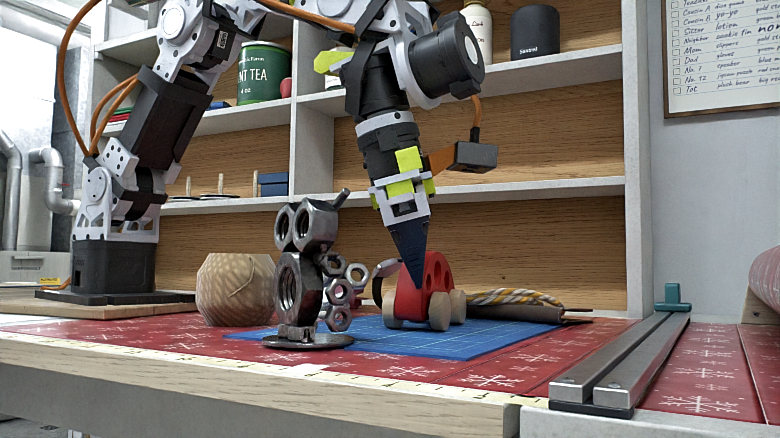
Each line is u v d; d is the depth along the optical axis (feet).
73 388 1.805
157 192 2.492
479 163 1.856
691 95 2.772
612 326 2.066
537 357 1.331
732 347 1.548
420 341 1.529
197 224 4.337
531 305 2.164
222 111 3.750
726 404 0.890
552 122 3.098
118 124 4.300
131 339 1.547
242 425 1.463
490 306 2.192
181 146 2.483
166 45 2.295
